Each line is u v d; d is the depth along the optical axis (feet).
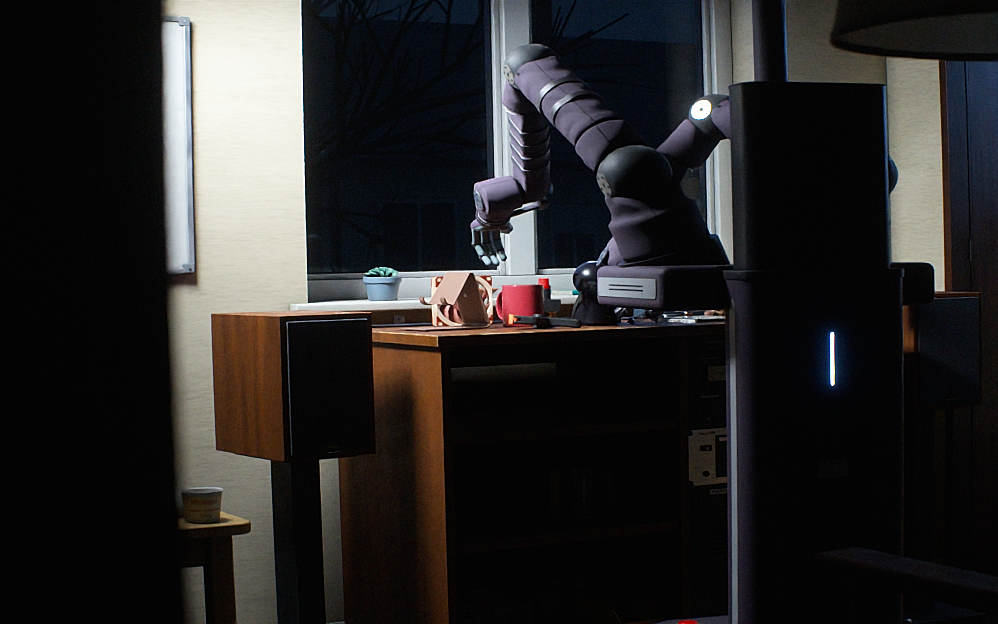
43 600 1.342
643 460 11.564
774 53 8.858
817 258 8.412
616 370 11.792
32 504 1.337
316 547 10.621
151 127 1.389
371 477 11.209
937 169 13.612
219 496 9.664
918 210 13.822
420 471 10.620
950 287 13.546
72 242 1.336
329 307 11.553
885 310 8.460
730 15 13.992
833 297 8.386
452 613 10.418
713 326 11.270
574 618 11.922
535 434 10.689
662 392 11.346
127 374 1.369
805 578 8.403
